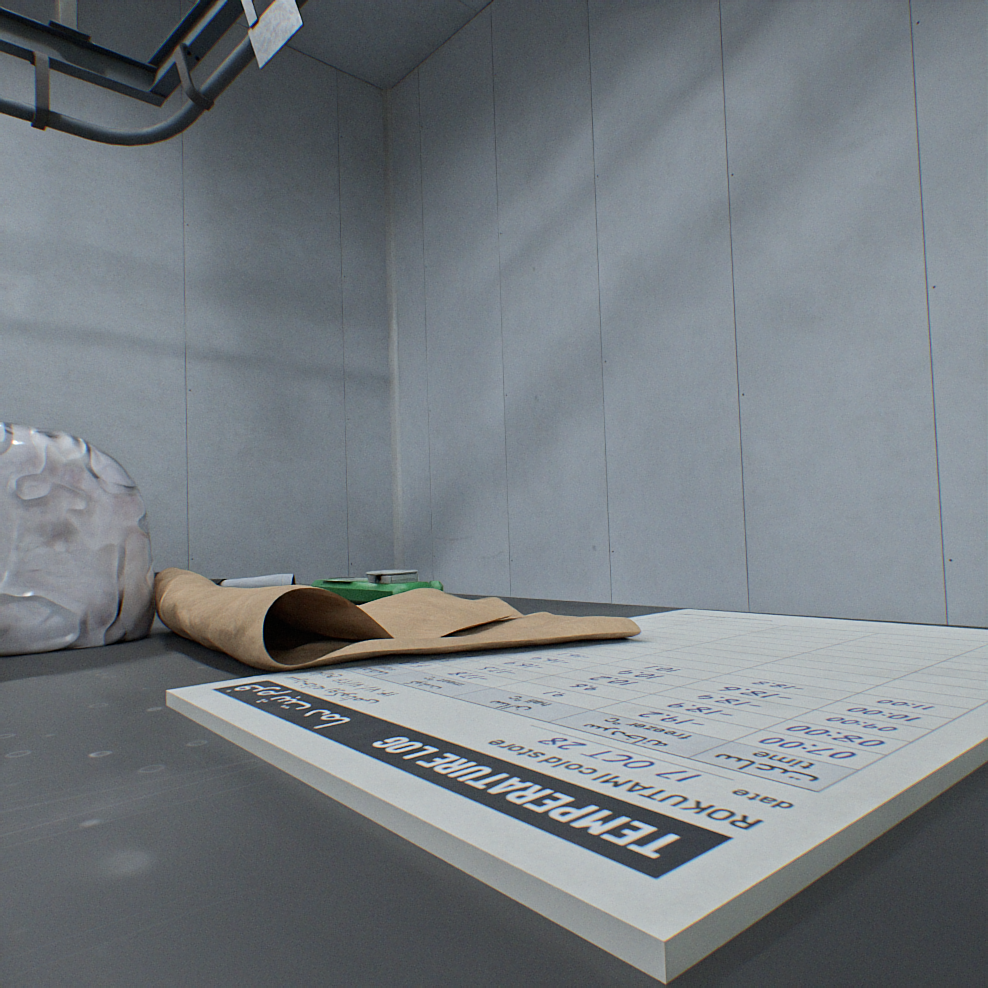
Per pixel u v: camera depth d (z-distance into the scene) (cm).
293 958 9.4
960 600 244.6
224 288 422.4
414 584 55.4
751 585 301.4
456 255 450.0
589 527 367.7
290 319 449.4
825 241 279.2
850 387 271.9
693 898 9.7
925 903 10.3
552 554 387.0
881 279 263.9
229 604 30.9
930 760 14.9
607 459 359.1
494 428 422.5
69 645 38.7
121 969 9.3
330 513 460.4
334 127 478.4
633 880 10.2
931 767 14.4
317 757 16.5
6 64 355.5
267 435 435.1
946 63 248.6
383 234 499.9
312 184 465.0
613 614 46.6
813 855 11.0
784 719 18.3
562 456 381.9
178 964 9.4
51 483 38.3
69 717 23.3
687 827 11.9
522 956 9.3
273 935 10.0
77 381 368.5
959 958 9.0
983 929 9.6
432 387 467.9
